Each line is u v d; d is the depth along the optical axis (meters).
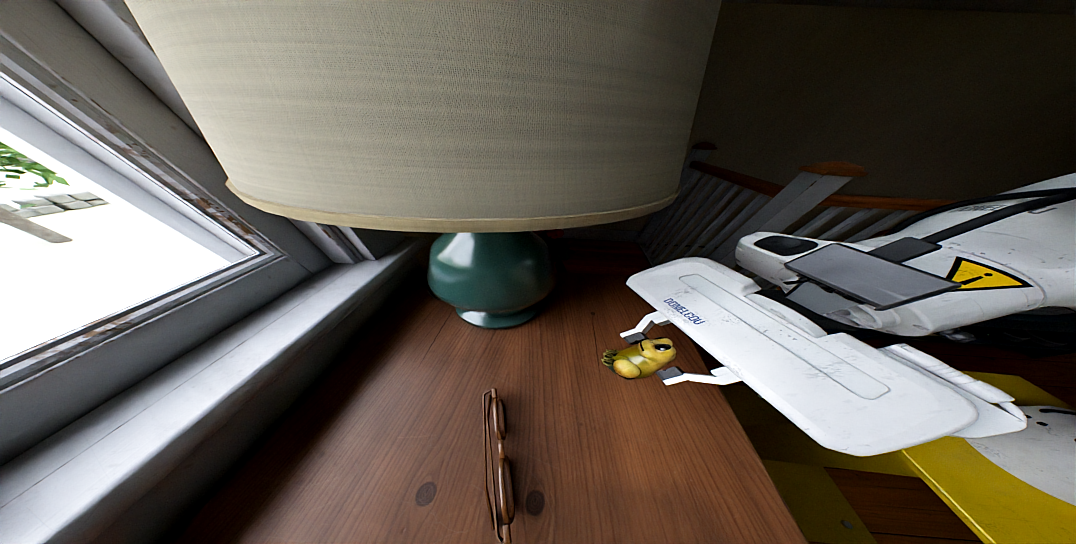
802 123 1.320
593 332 0.361
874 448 0.120
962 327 0.997
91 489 0.137
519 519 0.189
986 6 0.938
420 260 0.528
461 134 0.074
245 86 0.070
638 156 0.098
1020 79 1.115
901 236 0.151
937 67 1.099
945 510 0.682
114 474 0.143
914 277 0.092
